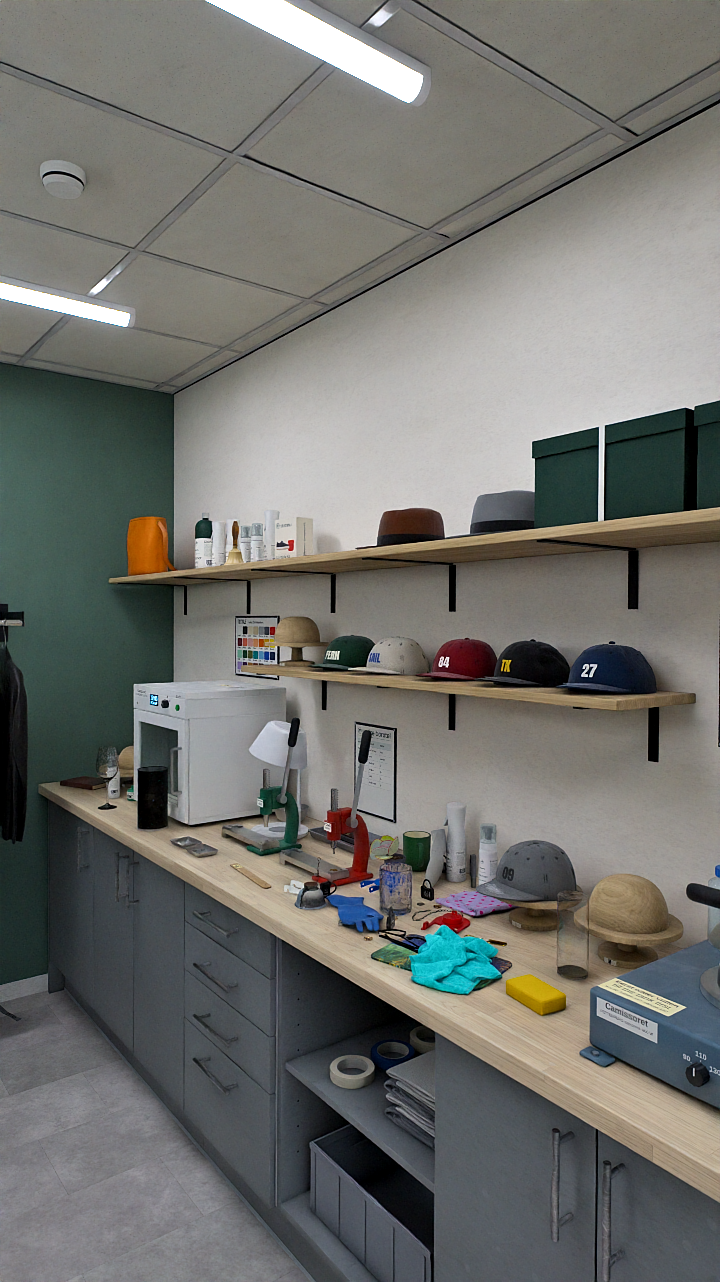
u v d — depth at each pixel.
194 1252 2.070
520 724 2.128
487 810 2.225
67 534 3.571
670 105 1.695
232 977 2.163
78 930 3.186
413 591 2.470
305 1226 1.935
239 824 2.658
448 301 2.341
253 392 3.250
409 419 2.481
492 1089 1.403
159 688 2.892
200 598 3.642
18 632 3.454
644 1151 1.118
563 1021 1.422
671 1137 1.101
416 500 2.457
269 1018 2.009
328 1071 1.967
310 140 1.823
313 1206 1.970
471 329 2.266
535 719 2.088
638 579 1.843
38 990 3.516
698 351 1.724
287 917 1.917
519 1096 1.353
